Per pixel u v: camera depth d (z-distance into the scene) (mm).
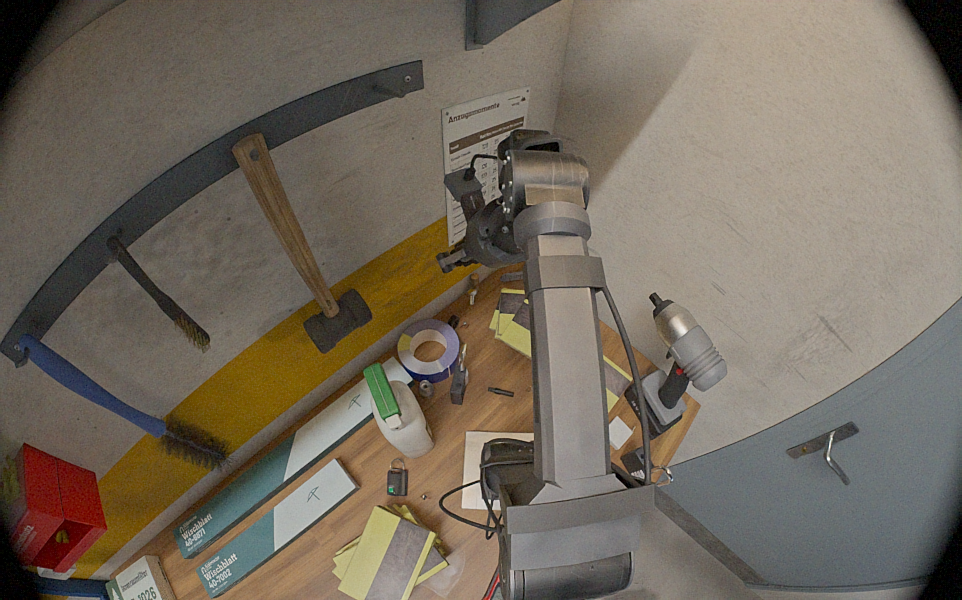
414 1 259
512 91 464
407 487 543
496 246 348
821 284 347
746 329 519
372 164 389
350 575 379
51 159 89
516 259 349
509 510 155
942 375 155
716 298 547
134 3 76
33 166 74
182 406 353
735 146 365
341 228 420
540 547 151
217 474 490
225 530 434
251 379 447
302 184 333
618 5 346
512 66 427
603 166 588
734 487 755
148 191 190
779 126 289
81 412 200
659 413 554
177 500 421
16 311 96
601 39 412
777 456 570
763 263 428
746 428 625
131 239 197
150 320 259
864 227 244
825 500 458
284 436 578
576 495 157
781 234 375
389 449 583
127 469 293
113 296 205
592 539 152
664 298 658
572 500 155
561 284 194
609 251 710
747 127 331
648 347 780
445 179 379
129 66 111
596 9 376
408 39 294
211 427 423
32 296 113
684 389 515
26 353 97
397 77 318
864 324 294
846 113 192
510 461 401
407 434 437
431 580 447
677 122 418
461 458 579
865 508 338
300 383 551
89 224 152
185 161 206
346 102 298
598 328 192
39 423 137
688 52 326
